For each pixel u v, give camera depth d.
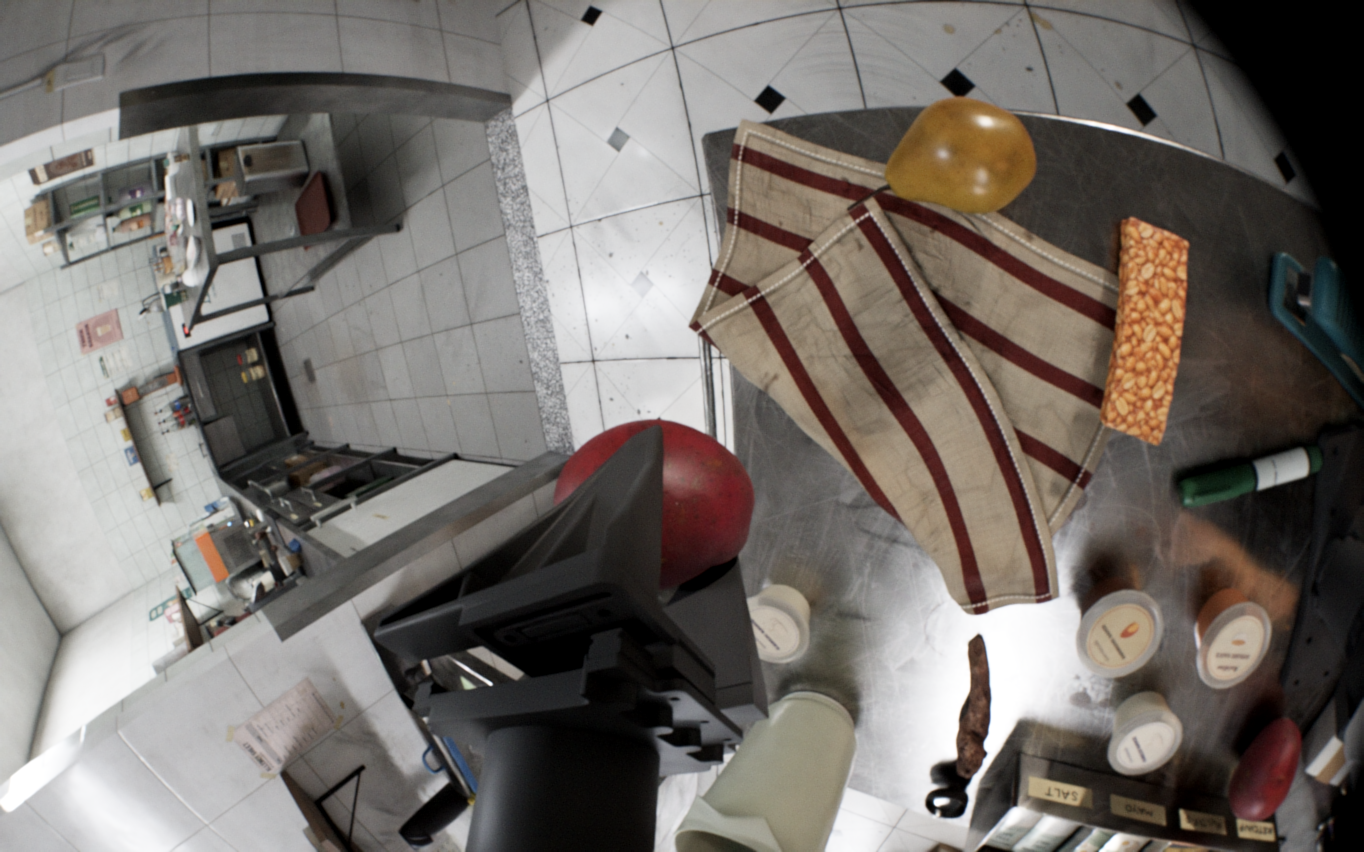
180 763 0.814
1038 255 0.142
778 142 0.205
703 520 0.165
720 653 0.174
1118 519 0.162
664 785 1.643
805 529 0.331
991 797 0.277
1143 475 0.141
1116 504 0.161
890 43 0.473
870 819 1.541
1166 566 0.140
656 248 1.131
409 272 1.836
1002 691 0.259
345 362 2.628
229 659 0.909
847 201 0.202
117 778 0.679
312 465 3.160
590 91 0.956
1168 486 0.128
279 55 0.580
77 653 2.238
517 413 1.824
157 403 2.979
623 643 0.105
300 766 1.085
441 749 1.116
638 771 0.121
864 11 0.451
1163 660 0.149
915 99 0.527
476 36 0.918
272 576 2.006
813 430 0.278
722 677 0.167
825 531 0.320
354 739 1.216
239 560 2.688
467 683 1.000
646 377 1.369
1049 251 0.136
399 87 0.838
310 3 0.546
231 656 0.912
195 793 0.844
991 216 0.150
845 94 0.616
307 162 1.517
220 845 0.893
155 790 0.757
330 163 1.427
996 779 0.282
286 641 1.022
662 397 1.367
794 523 0.336
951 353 0.205
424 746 1.428
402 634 0.144
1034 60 0.283
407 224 1.692
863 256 0.213
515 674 1.709
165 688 0.818
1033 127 0.103
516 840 0.103
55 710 1.660
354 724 1.210
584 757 0.117
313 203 1.634
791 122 0.193
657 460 0.145
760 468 0.334
